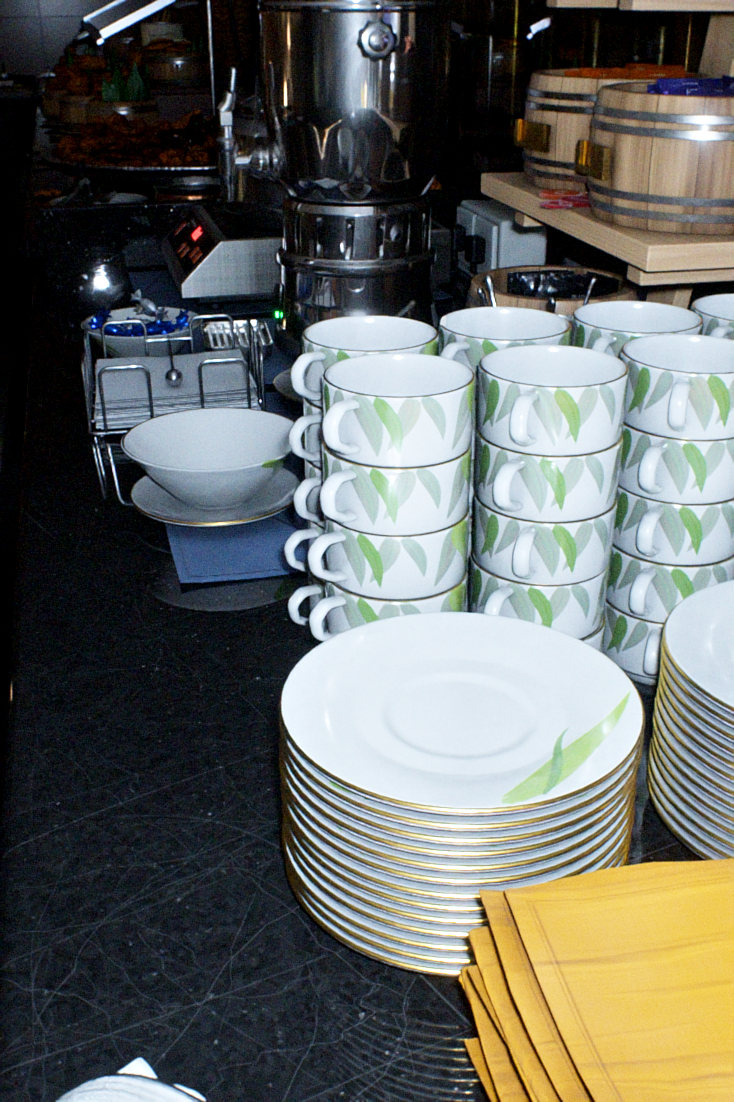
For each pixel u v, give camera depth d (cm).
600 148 100.7
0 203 442.7
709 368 75.8
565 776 52.3
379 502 66.9
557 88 114.9
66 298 177.4
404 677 61.0
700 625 64.8
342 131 132.0
